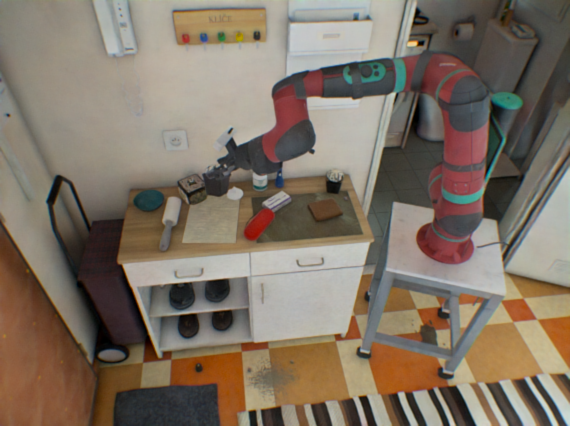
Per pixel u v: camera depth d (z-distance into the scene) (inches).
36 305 54.02
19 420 48.00
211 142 64.08
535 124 116.42
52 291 62.12
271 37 54.21
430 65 42.26
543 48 107.62
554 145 74.99
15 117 55.39
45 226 61.49
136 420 71.13
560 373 78.30
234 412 72.42
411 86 43.42
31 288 53.22
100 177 66.00
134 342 75.04
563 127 72.71
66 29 50.54
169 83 56.76
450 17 123.71
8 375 46.62
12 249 49.35
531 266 90.97
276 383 76.01
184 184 64.64
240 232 61.71
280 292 68.24
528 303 88.94
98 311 67.63
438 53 42.83
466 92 38.41
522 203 84.30
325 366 78.44
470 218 47.37
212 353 79.93
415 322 85.29
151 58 54.15
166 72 55.66
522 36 107.30
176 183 68.70
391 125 121.26
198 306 71.97
